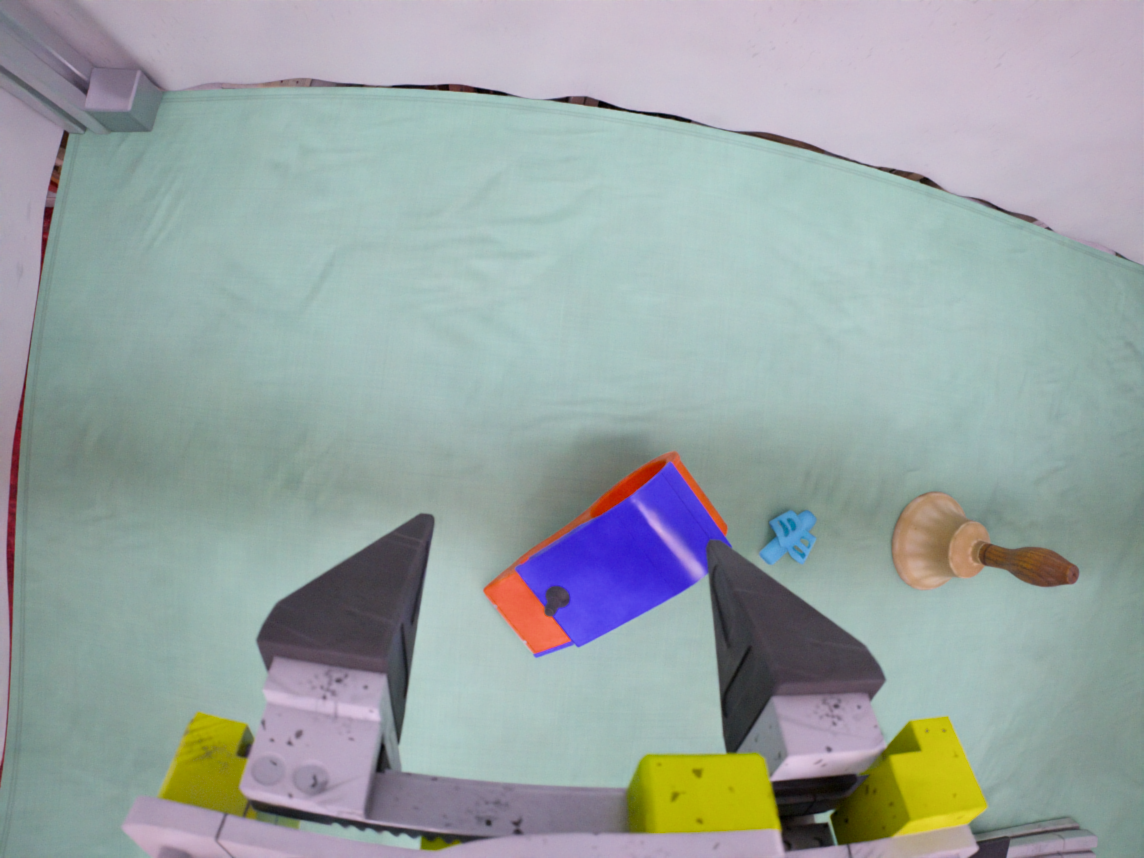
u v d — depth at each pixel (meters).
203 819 0.082
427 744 0.413
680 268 0.440
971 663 0.475
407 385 0.414
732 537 0.444
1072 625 0.495
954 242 0.475
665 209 0.439
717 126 0.444
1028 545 0.484
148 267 0.387
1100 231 0.471
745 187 0.448
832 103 0.390
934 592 0.468
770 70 0.356
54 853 0.368
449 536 0.417
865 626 0.459
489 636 0.420
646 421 0.436
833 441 0.455
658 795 0.090
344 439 0.408
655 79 0.392
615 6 0.319
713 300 0.443
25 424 0.370
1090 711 0.500
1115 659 0.505
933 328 0.470
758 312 0.448
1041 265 0.491
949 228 0.475
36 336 0.372
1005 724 0.483
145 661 0.383
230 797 0.092
